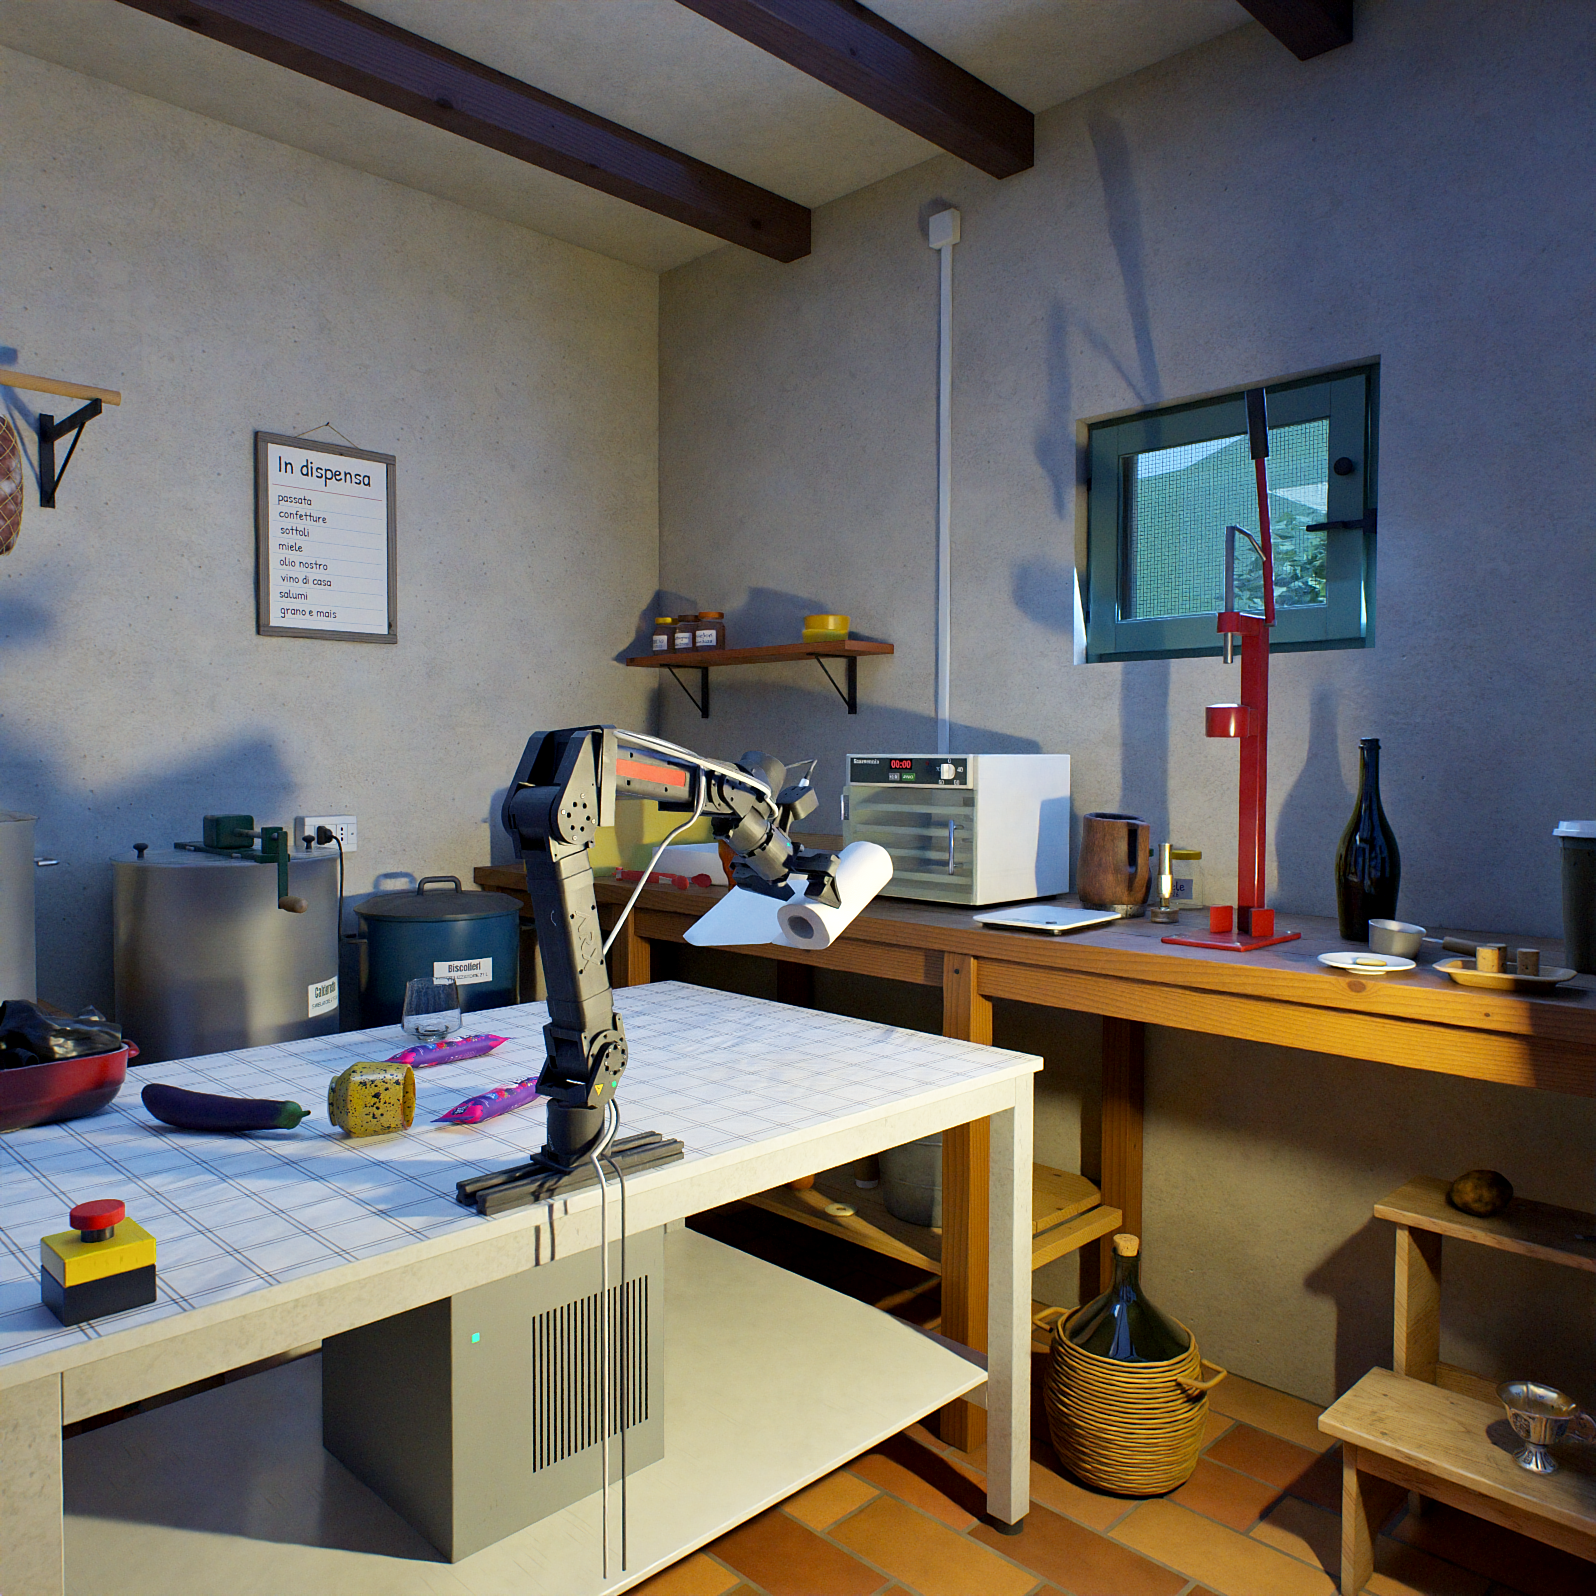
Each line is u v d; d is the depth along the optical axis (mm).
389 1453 1537
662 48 2365
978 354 2719
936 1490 1979
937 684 2819
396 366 2939
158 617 2584
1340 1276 2211
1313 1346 2248
